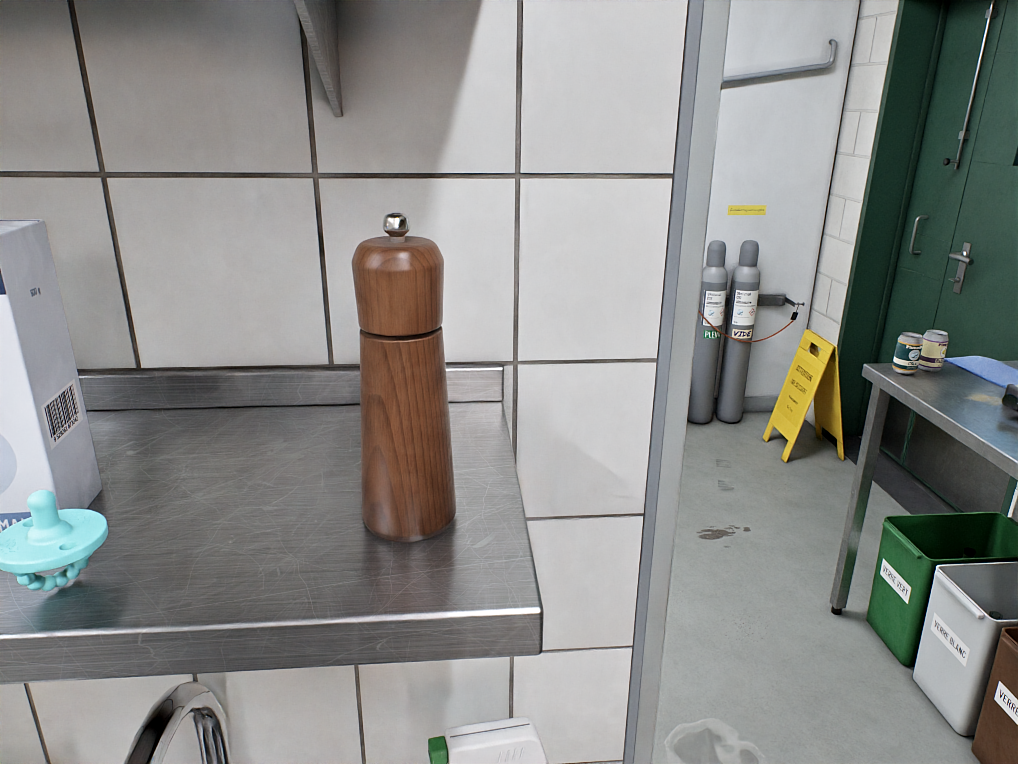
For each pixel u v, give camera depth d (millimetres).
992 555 2469
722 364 3987
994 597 2214
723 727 2103
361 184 555
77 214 546
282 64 521
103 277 564
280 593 379
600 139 558
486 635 372
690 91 551
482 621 368
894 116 3343
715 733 2083
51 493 364
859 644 2429
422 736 754
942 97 3238
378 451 405
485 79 536
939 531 2445
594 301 604
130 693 704
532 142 555
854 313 3673
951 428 1890
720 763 1990
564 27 528
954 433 1879
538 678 740
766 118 3639
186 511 451
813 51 3545
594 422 643
